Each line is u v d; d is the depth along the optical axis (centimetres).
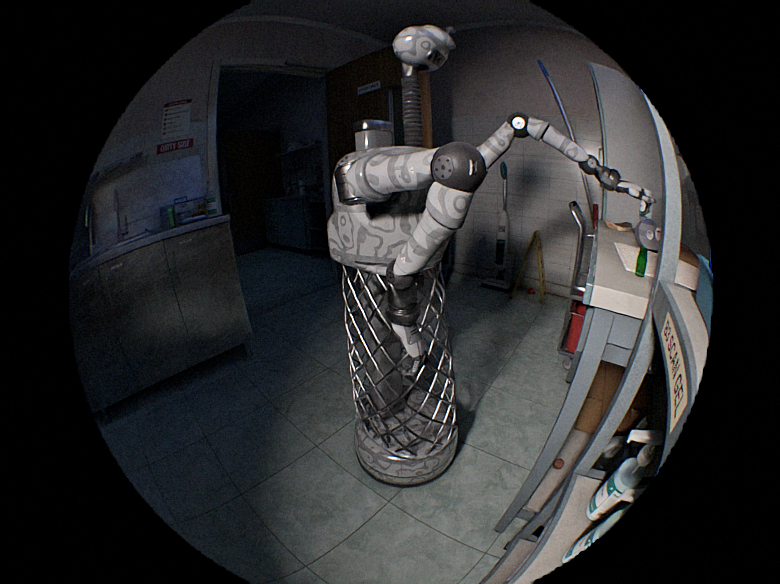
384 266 68.0
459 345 175.2
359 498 83.6
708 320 10.9
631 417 75.1
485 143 66.3
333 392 139.5
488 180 247.9
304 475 92.2
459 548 61.7
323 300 249.4
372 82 184.2
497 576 39.7
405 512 77.8
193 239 123.7
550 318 198.4
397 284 48.5
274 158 444.5
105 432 74.4
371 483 90.0
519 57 175.9
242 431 110.7
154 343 114.2
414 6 155.7
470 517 72.9
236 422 115.5
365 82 188.1
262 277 319.4
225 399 129.9
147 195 133.2
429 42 44.5
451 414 98.0
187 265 124.0
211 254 133.7
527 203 230.9
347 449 105.6
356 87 195.2
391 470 83.9
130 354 102.1
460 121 242.4
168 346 121.3
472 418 118.2
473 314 213.0
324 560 58.1
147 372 111.2
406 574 53.7
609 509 22.6
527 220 236.3
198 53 112.5
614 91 94.7
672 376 12.5
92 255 98.1
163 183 140.6
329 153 240.2
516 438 103.6
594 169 54.0
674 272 21.4
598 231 74.3
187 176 153.6
